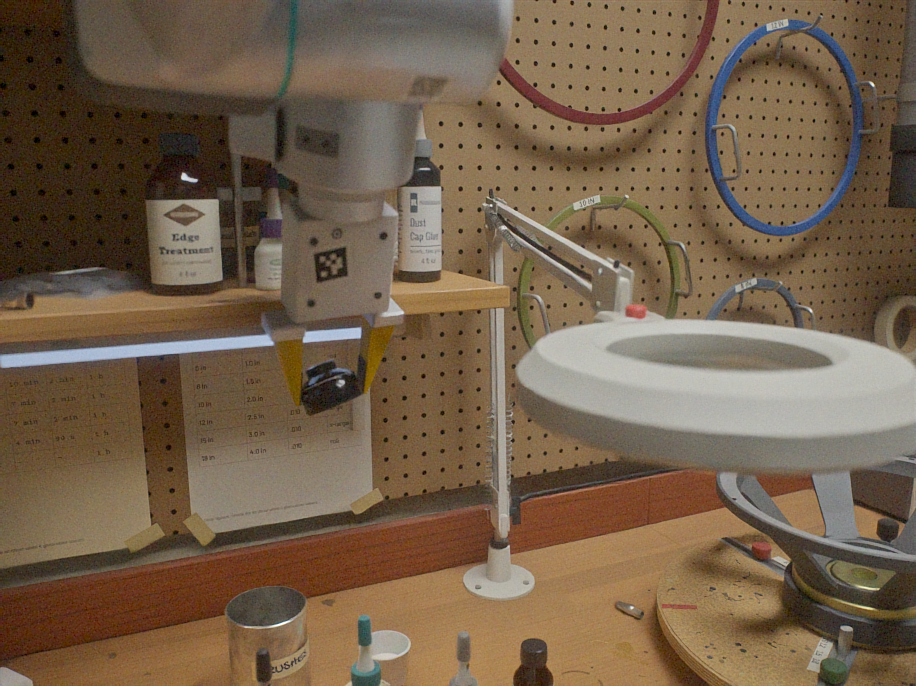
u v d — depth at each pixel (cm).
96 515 84.8
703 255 113.1
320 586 95.1
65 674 79.3
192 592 88.7
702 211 111.6
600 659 82.5
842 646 74.7
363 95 41.7
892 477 115.5
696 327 52.5
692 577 90.2
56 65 75.7
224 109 41.2
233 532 94.2
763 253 117.8
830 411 35.5
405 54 39.5
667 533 112.5
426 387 98.6
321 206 54.8
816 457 35.1
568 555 105.9
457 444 101.9
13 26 73.6
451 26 39.4
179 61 35.5
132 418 84.6
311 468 94.1
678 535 111.8
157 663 81.5
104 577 84.4
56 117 76.6
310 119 50.1
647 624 89.1
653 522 115.4
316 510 95.3
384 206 59.1
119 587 85.2
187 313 60.1
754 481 88.1
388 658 76.0
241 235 69.7
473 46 40.5
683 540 110.2
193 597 88.8
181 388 86.3
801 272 121.8
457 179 95.3
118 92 37.2
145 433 85.6
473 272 98.4
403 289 69.0
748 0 108.3
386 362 95.8
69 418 81.9
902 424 36.3
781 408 35.4
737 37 108.7
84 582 83.6
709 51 107.2
